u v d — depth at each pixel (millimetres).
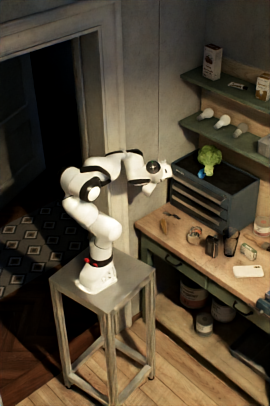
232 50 2946
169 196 3487
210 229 3230
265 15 2706
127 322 3758
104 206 3127
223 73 2992
